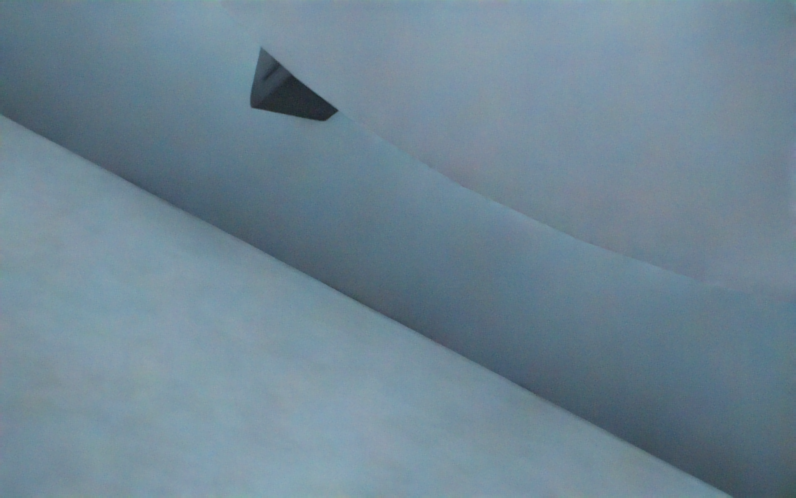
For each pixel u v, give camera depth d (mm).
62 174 237
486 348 247
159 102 252
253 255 236
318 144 246
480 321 246
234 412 206
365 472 205
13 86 258
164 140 253
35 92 258
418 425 217
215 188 253
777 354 234
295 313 228
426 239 245
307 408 212
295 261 252
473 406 224
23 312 208
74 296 215
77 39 253
